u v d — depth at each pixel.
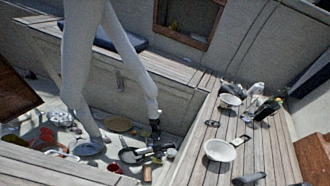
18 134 0.721
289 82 0.775
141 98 0.774
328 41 0.609
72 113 0.885
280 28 0.607
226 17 0.615
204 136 0.459
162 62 0.683
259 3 0.559
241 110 0.620
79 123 0.856
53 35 0.565
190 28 0.769
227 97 0.572
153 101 0.617
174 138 0.995
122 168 0.765
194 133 0.451
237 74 0.809
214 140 0.384
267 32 0.627
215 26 0.644
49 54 0.658
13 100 0.637
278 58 0.701
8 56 0.911
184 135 1.002
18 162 0.271
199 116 0.525
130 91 0.746
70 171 0.286
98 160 0.755
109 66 0.628
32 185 0.255
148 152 0.789
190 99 0.687
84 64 0.415
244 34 0.651
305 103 0.691
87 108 0.647
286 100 0.853
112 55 0.595
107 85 0.747
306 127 0.617
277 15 0.576
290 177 0.453
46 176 0.270
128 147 0.814
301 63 0.698
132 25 0.717
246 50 0.702
